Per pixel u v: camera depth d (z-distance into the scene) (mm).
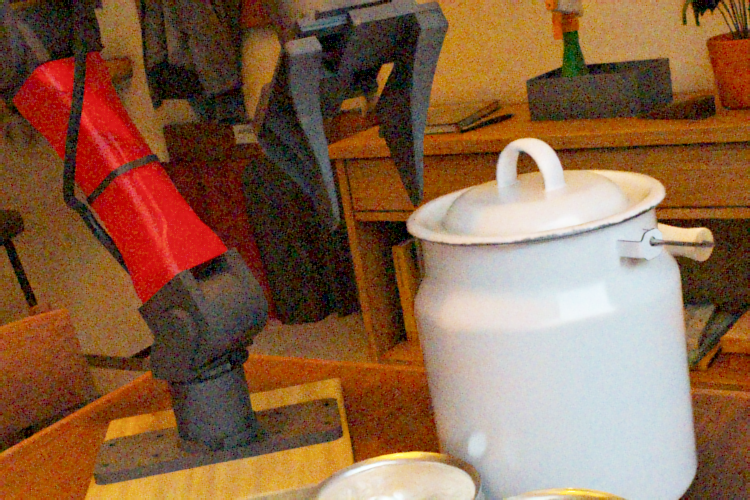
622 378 728
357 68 741
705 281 2103
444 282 756
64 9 942
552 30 2126
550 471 740
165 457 936
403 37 731
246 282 923
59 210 3020
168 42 2375
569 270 715
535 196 751
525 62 2175
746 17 1806
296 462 910
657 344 738
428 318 765
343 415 984
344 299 2470
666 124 1773
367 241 2162
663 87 1935
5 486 1000
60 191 2995
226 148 2618
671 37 2011
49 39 922
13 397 1253
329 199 727
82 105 889
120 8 2688
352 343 2615
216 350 894
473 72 2241
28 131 2967
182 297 888
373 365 1133
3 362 1249
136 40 2692
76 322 3121
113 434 1029
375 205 2089
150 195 908
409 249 2186
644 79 1876
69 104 908
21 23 906
